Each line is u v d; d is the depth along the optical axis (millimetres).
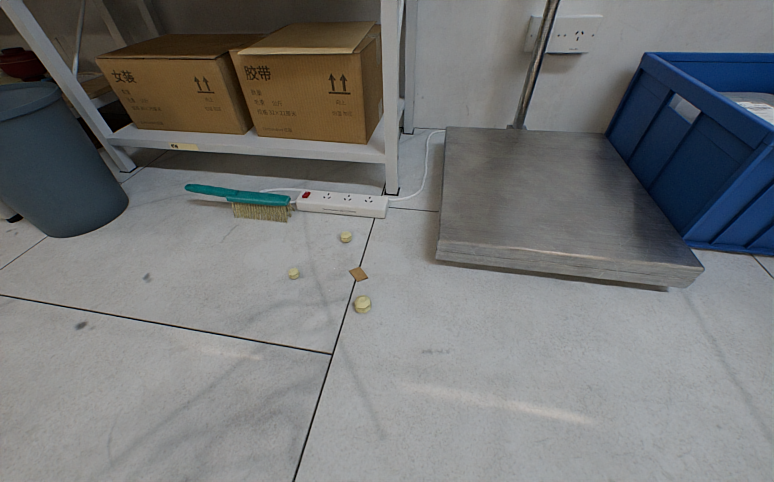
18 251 715
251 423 433
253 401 455
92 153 723
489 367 477
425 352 499
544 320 533
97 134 877
